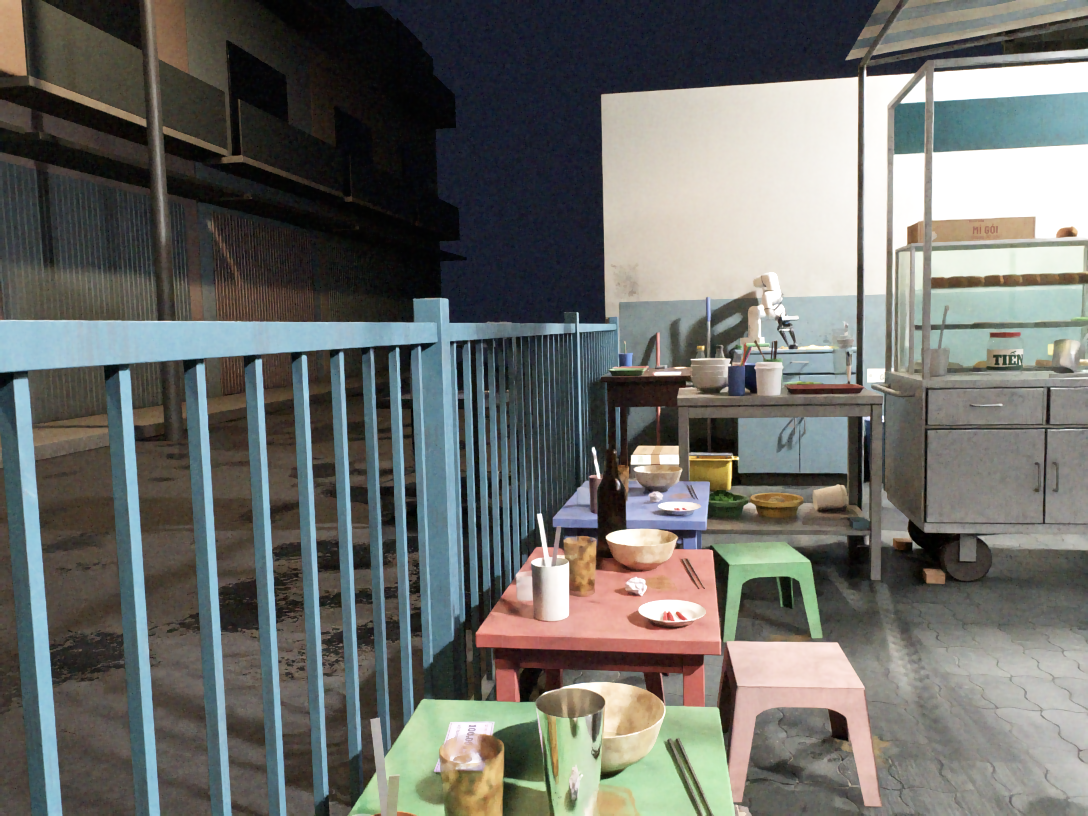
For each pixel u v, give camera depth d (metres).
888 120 3.887
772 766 2.061
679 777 1.122
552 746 1.005
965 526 3.378
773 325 5.931
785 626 3.006
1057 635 2.858
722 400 3.536
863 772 1.885
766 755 2.114
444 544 1.841
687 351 6.036
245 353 1.028
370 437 1.474
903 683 2.512
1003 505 3.336
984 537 4.153
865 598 3.287
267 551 1.101
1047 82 5.538
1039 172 5.593
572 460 3.941
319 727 1.251
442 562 1.845
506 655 1.701
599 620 1.729
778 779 2.002
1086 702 2.359
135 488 0.842
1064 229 3.600
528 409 2.888
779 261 5.889
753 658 2.067
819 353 5.459
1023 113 3.803
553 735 1.002
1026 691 2.438
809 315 5.889
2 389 0.695
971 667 2.614
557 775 1.009
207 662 0.979
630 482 3.244
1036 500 3.316
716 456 5.706
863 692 1.890
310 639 1.241
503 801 1.075
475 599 2.156
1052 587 3.364
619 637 1.634
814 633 2.887
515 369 5.064
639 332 6.074
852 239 5.804
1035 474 3.308
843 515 3.788
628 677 2.604
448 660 1.863
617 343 6.046
